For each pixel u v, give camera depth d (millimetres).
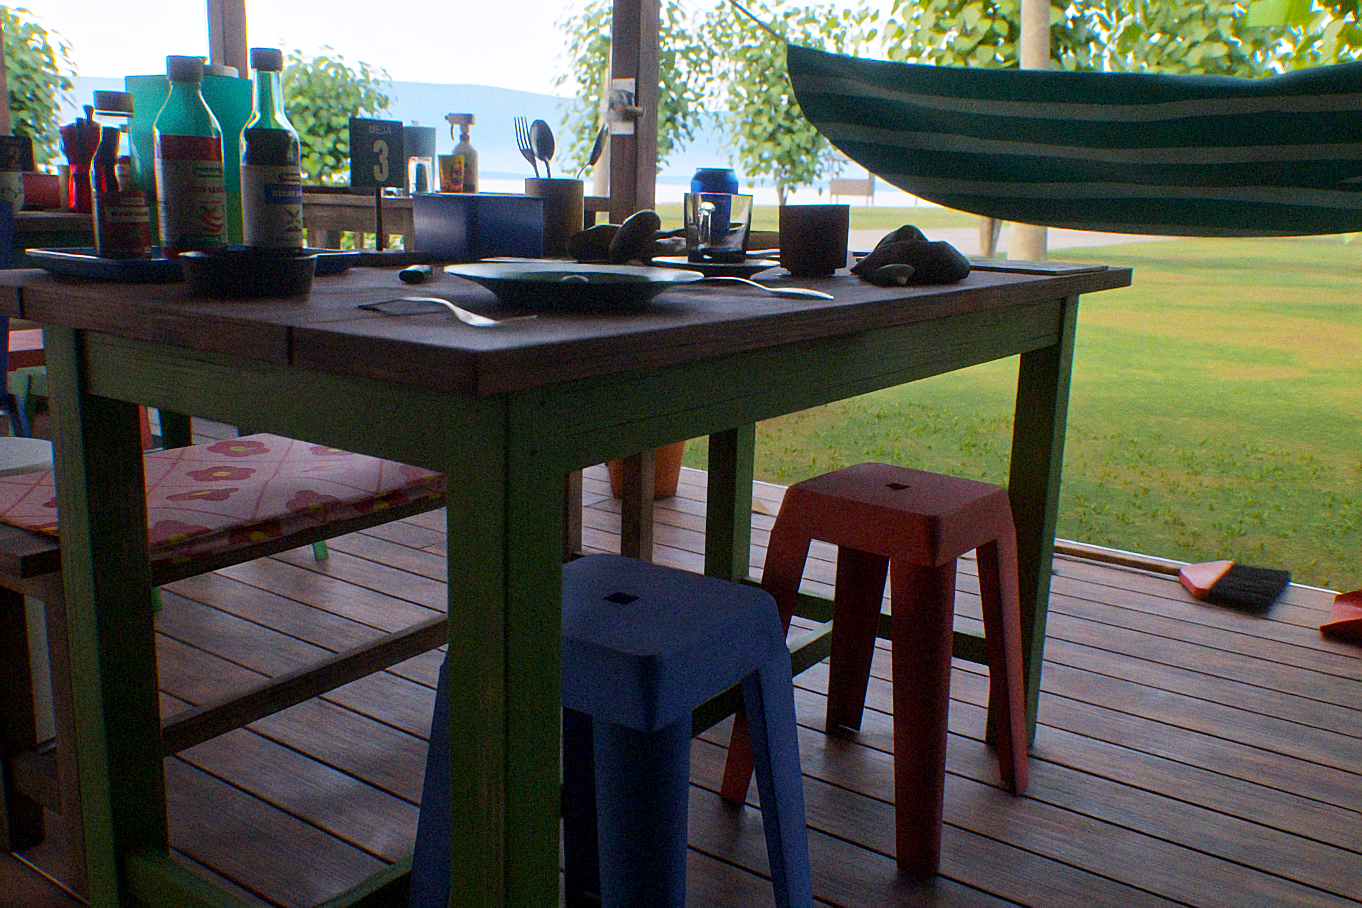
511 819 880
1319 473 3887
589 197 3581
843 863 1551
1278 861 1588
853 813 1677
